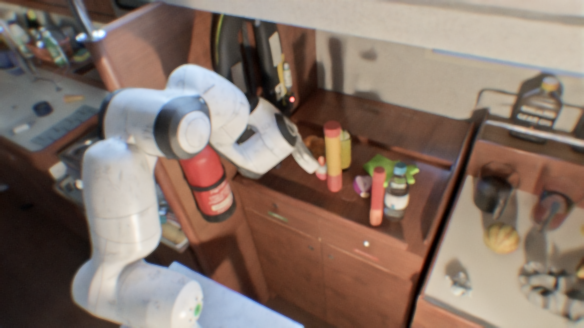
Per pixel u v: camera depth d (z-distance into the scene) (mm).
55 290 2169
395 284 1228
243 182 1305
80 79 2102
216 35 1015
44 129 1801
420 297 1032
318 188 1268
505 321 976
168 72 959
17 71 2211
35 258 2354
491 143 1227
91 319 2014
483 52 587
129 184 568
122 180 560
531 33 536
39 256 2362
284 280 1733
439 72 1394
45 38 2100
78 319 2022
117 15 1733
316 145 1362
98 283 633
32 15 2236
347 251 1255
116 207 566
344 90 1677
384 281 1253
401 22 624
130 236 590
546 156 1159
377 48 1472
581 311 957
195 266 1379
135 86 886
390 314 1386
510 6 527
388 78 1527
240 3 773
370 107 1574
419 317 1124
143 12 847
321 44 1595
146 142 586
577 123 1244
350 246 1224
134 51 856
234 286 1622
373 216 1096
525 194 1269
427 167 1287
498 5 534
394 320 1401
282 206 1292
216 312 994
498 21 548
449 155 1318
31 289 2191
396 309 1336
